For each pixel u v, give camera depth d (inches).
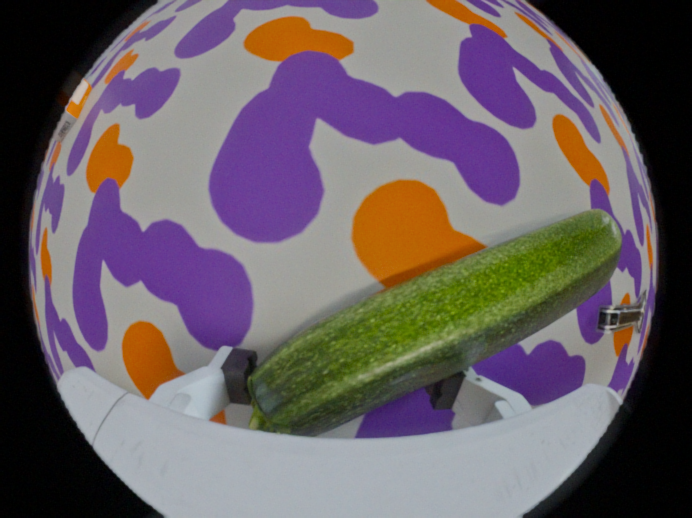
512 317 2.66
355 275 4.28
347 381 2.68
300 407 2.69
